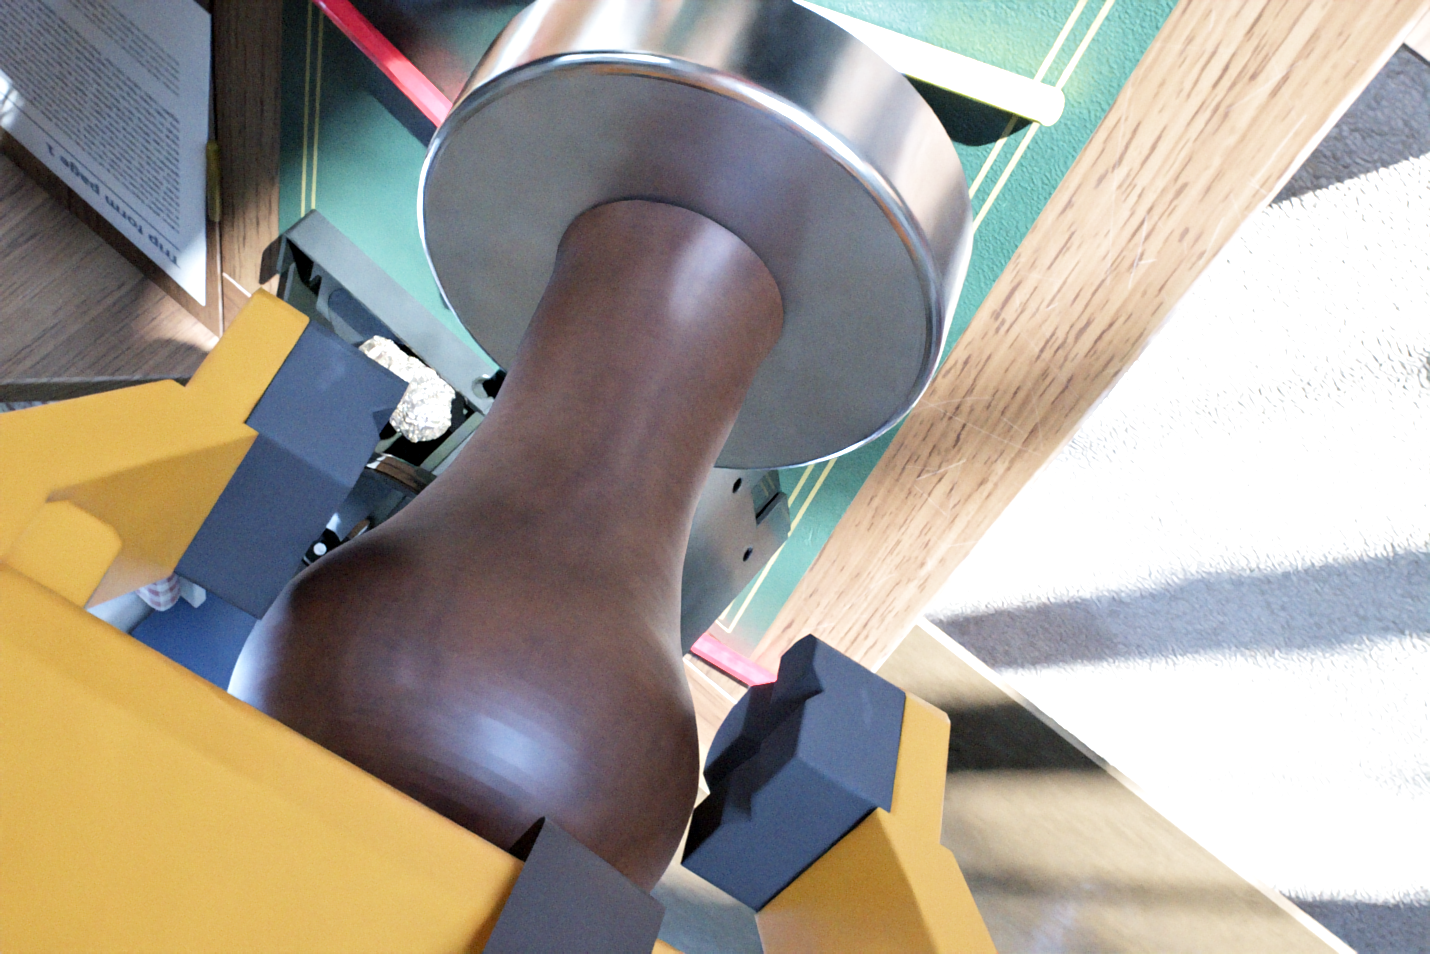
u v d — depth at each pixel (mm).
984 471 533
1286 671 1815
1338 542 1640
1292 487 1631
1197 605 1836
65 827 99
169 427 134
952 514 558
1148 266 434
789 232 185
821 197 180
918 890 146
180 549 146
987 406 511
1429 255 1364
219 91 678
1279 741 1901
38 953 93
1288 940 1826
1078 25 398
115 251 854
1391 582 1630
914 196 181
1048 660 2082
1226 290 1523
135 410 133
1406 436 1502
